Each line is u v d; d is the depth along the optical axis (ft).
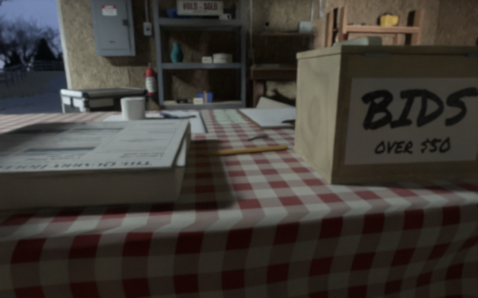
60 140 1.265
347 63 0.986
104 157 1.010
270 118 2.518
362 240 0.898
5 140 1.273
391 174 1.105
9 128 2.235
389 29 9.426
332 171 1.079
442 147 1.094
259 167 1.296
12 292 0.756
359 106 1.024
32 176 0.885
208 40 10.001
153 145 1.169
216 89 10.456
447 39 10.635
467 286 1.080
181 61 9.198
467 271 1.066
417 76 1.018
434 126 1.070
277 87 10.762
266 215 0.867
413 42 9.848
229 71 10.365
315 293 0.946
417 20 9.627
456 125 1.077
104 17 9.059
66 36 9.328
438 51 1.002
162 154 1.042
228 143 1.726
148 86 9.718
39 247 0.759
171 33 9.772
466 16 9.851
